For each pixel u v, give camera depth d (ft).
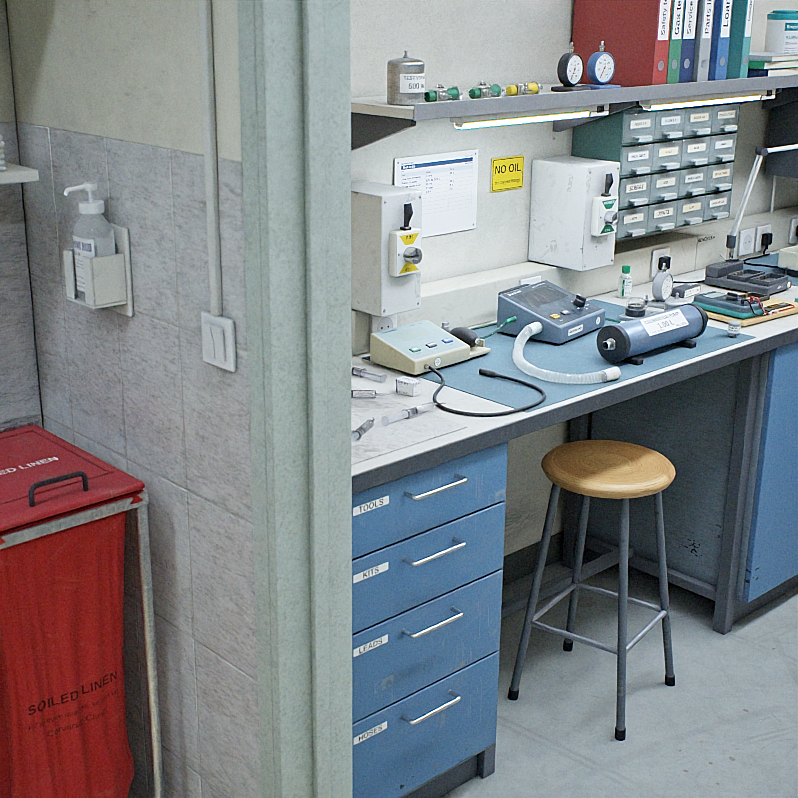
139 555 7.215
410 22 9.774
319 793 7.168
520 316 10.197
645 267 12.172
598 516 12.527
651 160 12.052
